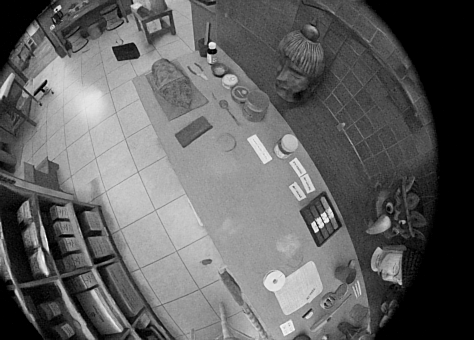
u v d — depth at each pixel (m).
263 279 0.534
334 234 0.561
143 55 1.707
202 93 0.713
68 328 0.388
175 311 1.089
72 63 1.806
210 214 0.594
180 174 0.628
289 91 0.460
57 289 0.480
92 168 1.375
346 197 0.518
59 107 1.584
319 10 0.217
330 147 0.506
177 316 1.077
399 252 0.251
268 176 0.622
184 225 1.259
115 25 1.925
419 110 0.138
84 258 0.819
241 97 0.673
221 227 0.582
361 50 0.217
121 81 1.611
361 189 0.430
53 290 0.476
